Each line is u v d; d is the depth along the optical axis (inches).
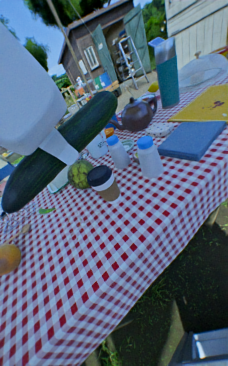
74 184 15.83
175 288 27.86
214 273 26.95
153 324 25.68
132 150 19.64
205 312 24.02
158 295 28.22
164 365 22.02
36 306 10.00
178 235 12.13
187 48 92.73
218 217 33.49
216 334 18.96
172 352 22.57
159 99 29.67
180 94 26.66
